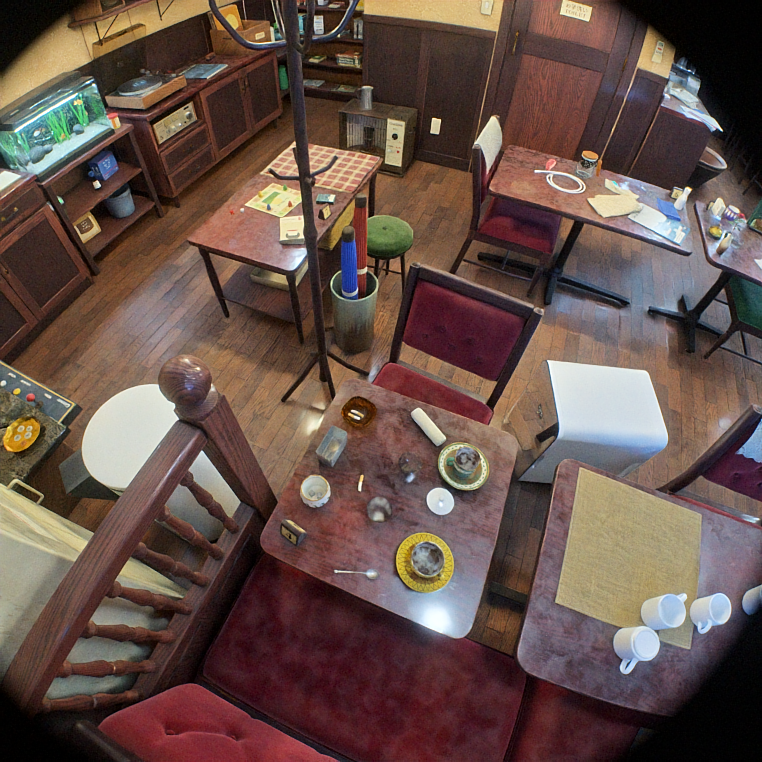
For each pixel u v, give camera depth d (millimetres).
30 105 1849
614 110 2454
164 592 1021
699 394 2037
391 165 3184
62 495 1345
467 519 1073
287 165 2250
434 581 976
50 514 1171
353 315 1940
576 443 1408
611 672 850
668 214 1869
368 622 1123
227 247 1848
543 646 894
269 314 2152
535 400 1618
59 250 2218
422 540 1031
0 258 1897
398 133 2953
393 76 2917
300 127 1013
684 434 1903
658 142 2491
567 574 985
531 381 1683
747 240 1821
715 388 2059
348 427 1231
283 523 1014
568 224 2879
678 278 2568
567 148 2812
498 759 921
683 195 1878
